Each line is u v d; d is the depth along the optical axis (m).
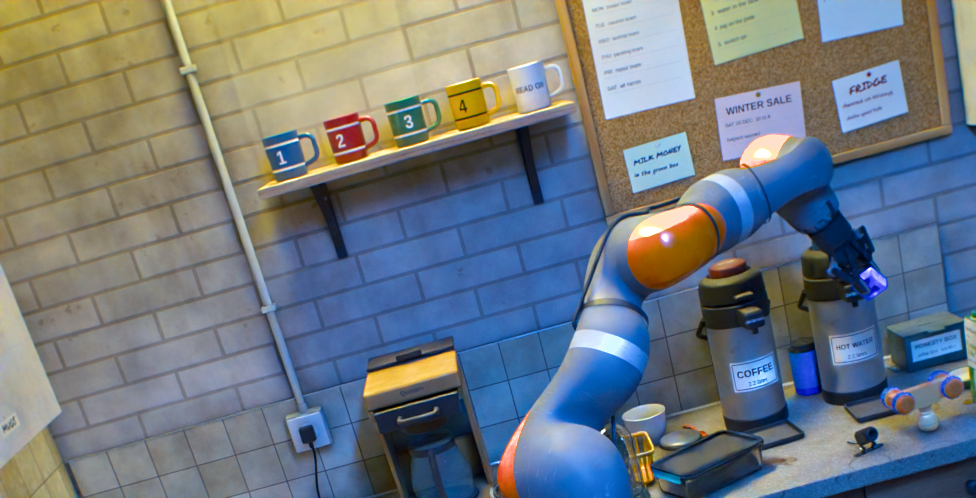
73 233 2.591
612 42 2.515
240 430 2.774
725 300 2.485
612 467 1.838
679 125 2.589
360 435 2.801
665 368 2.796
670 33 2.517
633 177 2.621
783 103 2.586
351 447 2.810
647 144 2.597
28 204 2.561
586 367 1.893
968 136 2.657
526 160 2.552
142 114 2.512
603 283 1.970
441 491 2.444
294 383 2.719
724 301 2.487
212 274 2.647
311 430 2.712
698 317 2.757
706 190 2.010
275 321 2.666
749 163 2.149
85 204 2.570
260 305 2.680
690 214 1.923
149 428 2.765
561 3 2.474
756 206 2.048
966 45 2.530
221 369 2.727
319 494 2.787
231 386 2.744
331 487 2.843
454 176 2.608
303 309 2.691
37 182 2.546
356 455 2.818
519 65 2.533
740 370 2.542
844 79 2.576
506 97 2.555
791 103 2.588
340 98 2.531
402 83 2.529
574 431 1.862
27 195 2.554
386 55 2.506
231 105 2.519
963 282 2.781
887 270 2.748
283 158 2.422
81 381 2.713
